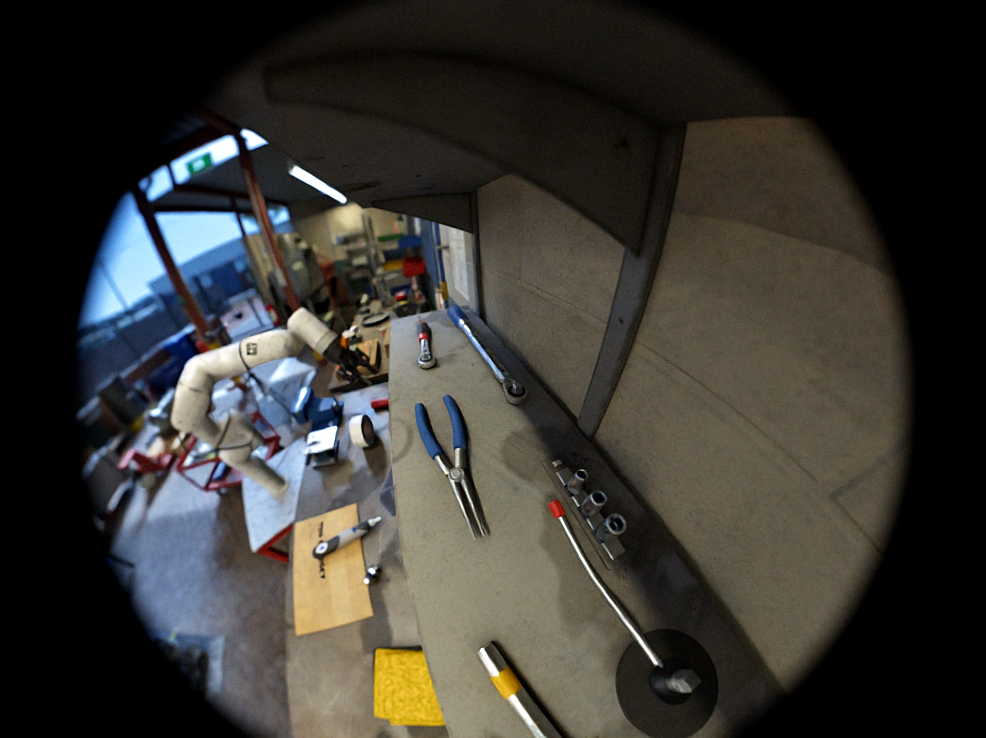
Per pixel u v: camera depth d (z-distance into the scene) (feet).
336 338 1.779
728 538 0.378
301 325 1.551
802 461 0.226
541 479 0.736
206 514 3.530
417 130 0.188
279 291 8.978
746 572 0.320
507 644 0.380
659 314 0.479
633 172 0.305
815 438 0.203
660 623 0.368
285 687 1.512
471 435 0.892
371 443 2.254
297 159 0.305
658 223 0.363
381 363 3.597
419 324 1.628
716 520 0.413
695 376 0.431
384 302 5.983
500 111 0.198
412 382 1.172
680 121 0.206
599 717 0.230
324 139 0.267
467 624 0.417
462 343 1.493
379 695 0.692
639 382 0.602
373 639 0.990
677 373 0.483
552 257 0.805
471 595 0.472
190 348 10.393
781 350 0.245
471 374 1.213
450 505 0.671
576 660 0.339
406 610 1.168
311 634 0.925
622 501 0.652
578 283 0.723
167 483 3.833
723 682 0.207
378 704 0.650
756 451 0.315
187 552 2.632
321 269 12.250
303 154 0.294
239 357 1.223
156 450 4.275
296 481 2.478
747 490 0.336
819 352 0.184
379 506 1.770
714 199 0.260
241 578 2.707
